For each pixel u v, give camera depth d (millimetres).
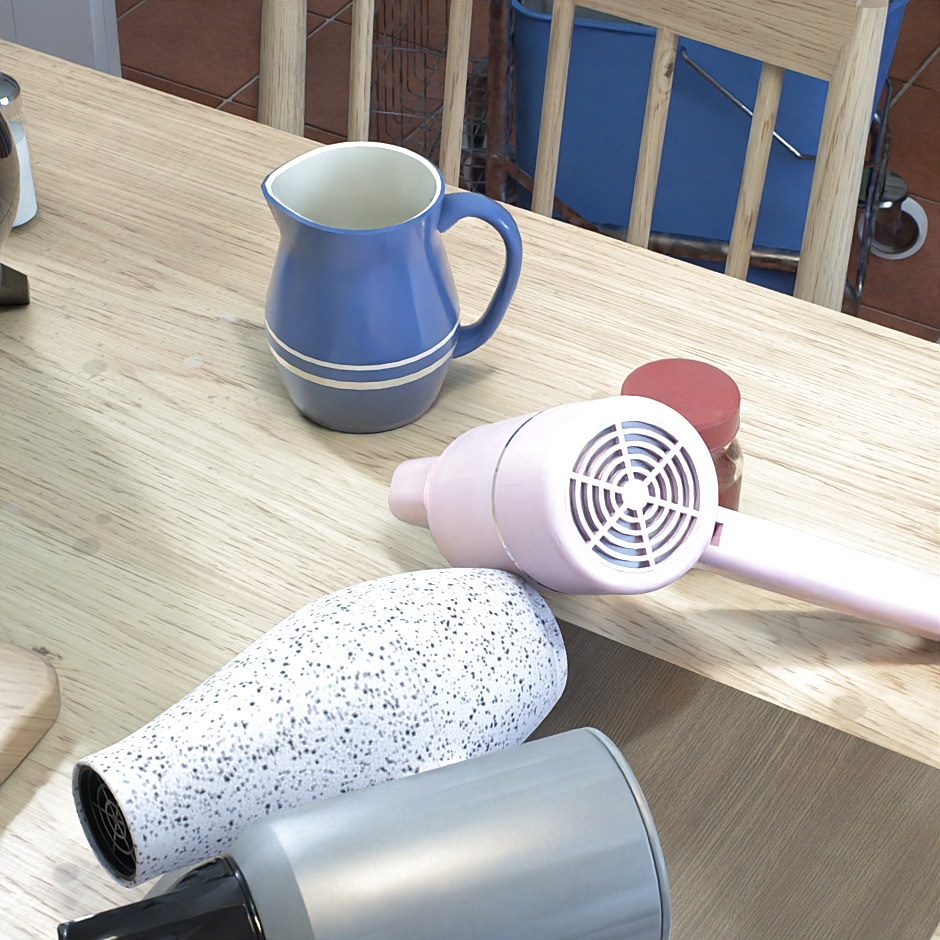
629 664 1079
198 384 1233
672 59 1459
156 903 608
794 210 2344
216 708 936
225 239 1333
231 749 926
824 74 1405
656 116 1476
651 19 1450
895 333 1273
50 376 1237
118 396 1224
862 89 1397
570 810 627
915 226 2661
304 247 1144
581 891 622
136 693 1063
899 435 1207
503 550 1005
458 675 958
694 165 2336
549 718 1053
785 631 1098
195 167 1388
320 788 937
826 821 1009
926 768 1033
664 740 1044
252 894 610
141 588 1115
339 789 940
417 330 1165
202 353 1253
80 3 2694
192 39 3049
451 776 637
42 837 998
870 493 1173
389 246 1135
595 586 964
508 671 974
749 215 1477
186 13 3100
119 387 1230
